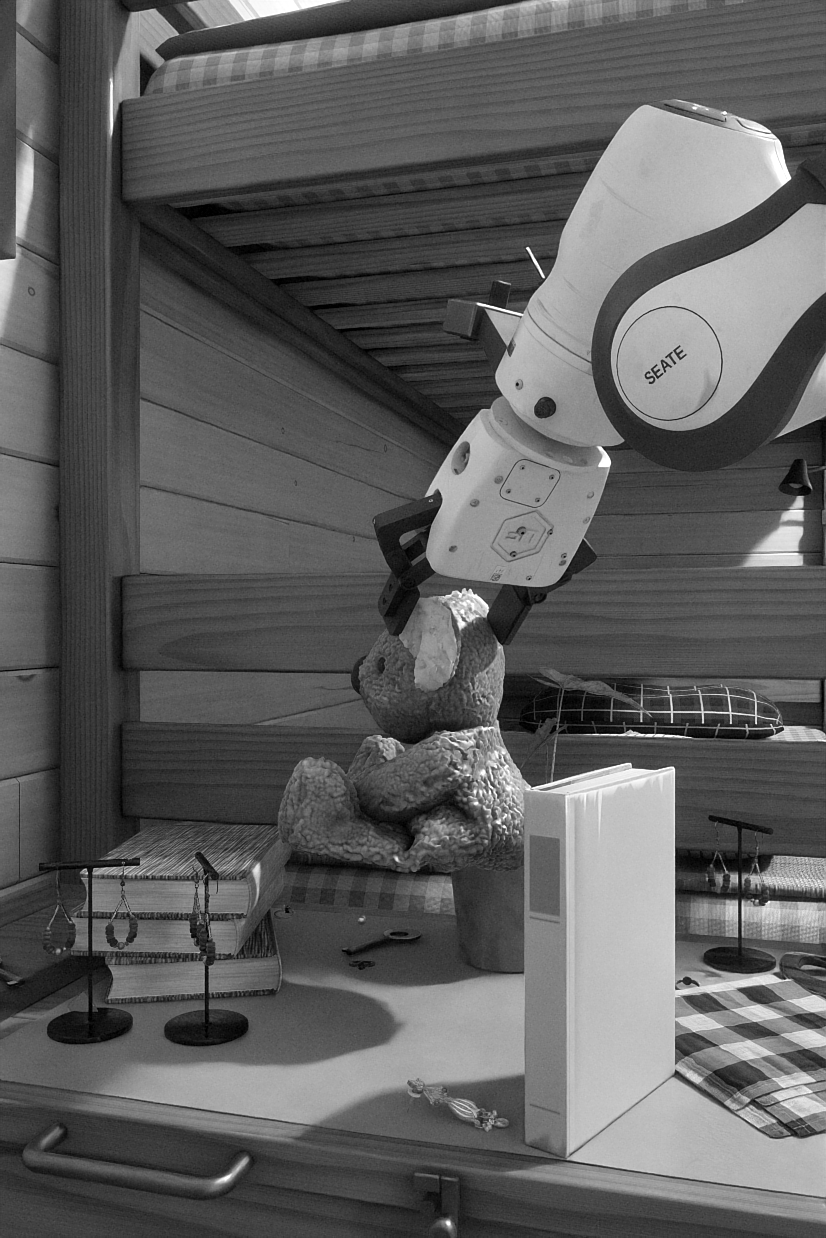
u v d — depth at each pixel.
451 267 1.664
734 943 0.952
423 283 1.682
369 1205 0.590
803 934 1.087
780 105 1.028
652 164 0.528
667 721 2.512
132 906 0.804
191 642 1.206
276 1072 0.679
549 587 0.740
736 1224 0.524
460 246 1.515
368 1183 0.578
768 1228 0.519
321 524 2.107
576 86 1.083
